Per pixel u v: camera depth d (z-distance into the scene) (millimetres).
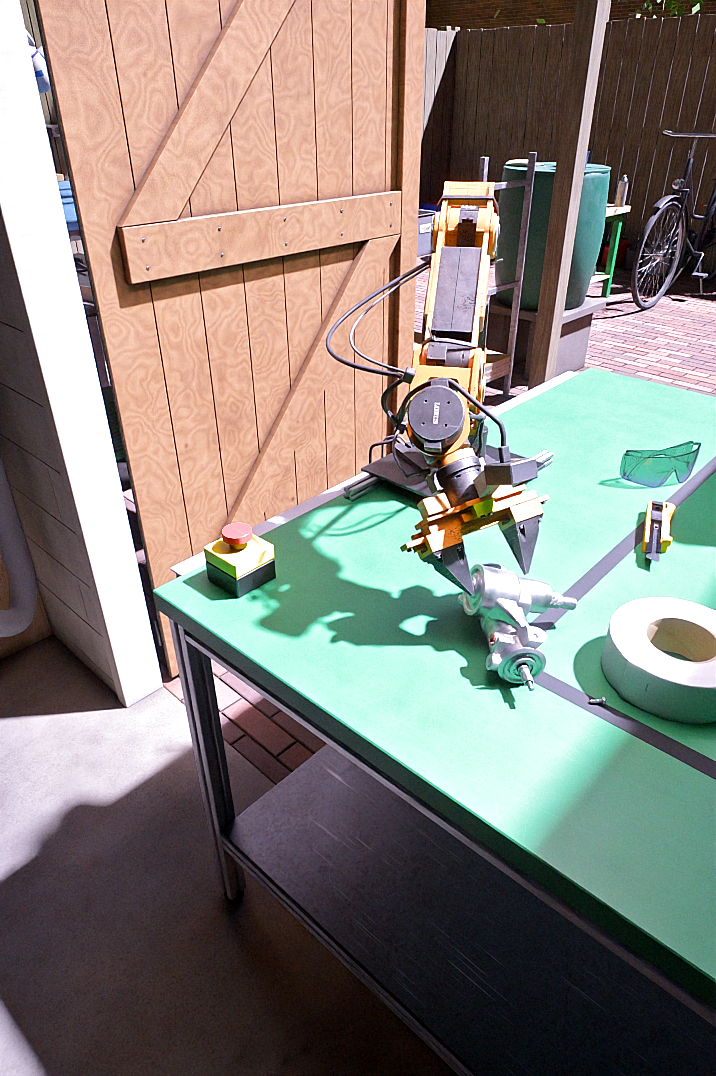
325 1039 1145
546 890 658
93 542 1517
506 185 2957
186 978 1225
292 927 1299
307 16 1430
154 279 1373
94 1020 1169
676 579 983
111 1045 1139
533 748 730
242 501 1762
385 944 1045
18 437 1553
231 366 1610
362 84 1592
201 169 1361
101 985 1215
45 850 1433
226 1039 1145
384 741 738
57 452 1407
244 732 1707
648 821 656
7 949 1267
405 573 997
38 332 1272
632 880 607
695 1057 922
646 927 573
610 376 1693
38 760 1627
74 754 1642
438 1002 978
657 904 589
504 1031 948
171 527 1652
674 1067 912
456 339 900
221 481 1714
